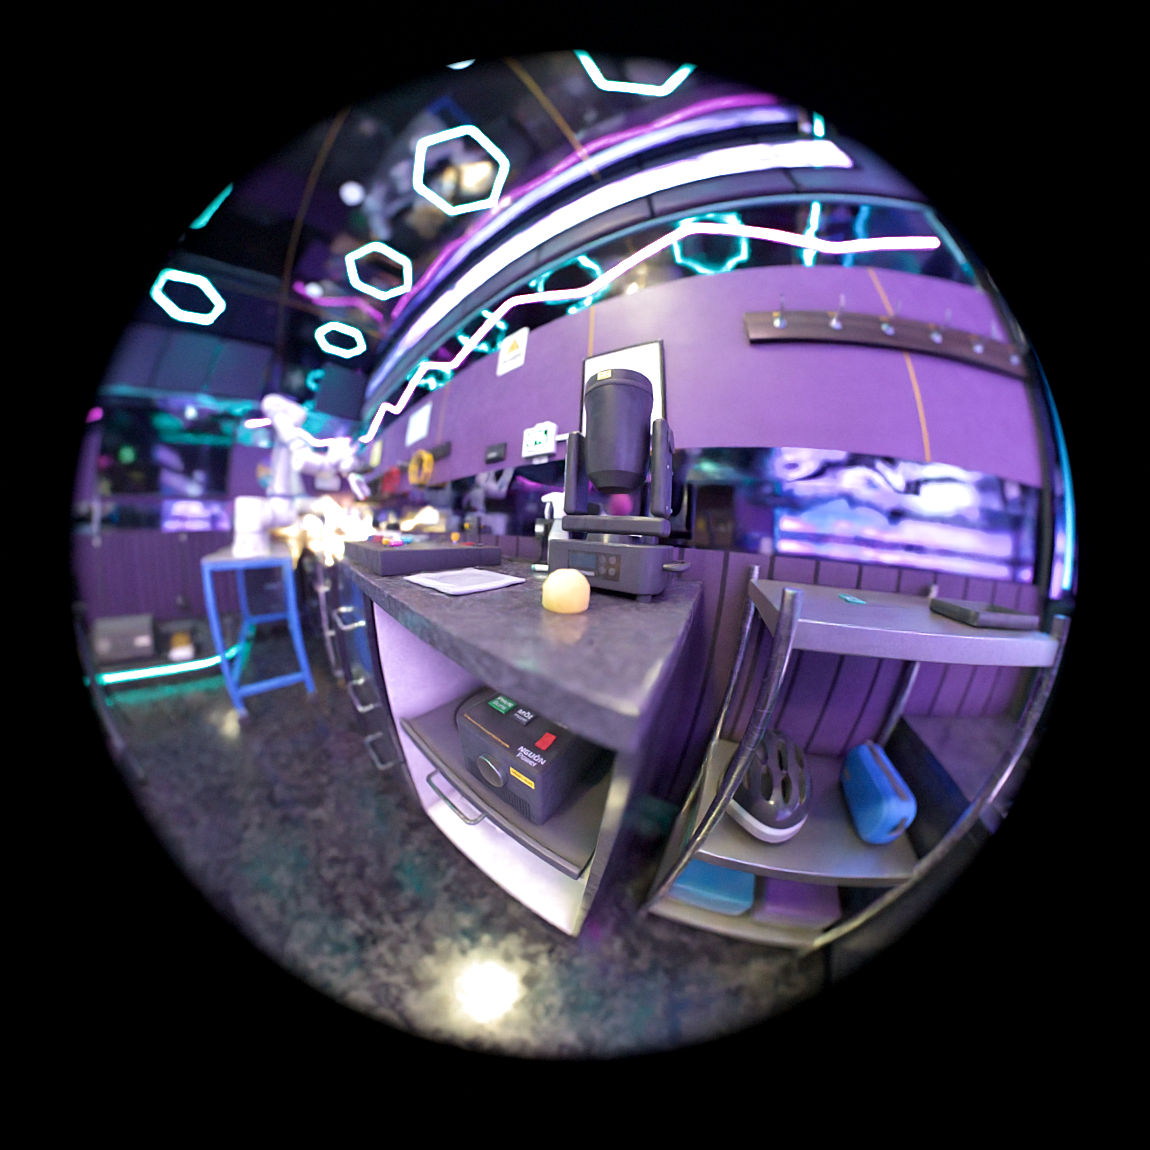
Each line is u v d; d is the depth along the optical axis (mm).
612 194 504
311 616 1681
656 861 459
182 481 733
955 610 125
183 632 549
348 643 628
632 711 122
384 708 461
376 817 481
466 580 416
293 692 898
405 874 331
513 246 826
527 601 330
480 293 972
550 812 297
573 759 343
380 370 1902
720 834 269
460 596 327
